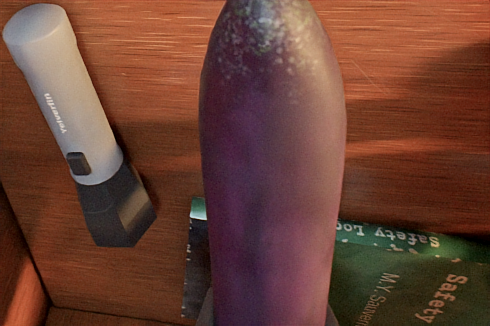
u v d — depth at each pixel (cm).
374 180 32.4
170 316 48.3
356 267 35.4
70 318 50.2
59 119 28.9
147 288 45.9
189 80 30.2
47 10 27.2
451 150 29.7
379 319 38.9
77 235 42.7
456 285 34.6
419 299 36.4
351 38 26.4
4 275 42.0
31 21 26.8
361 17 25.6
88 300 49.4
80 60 28.6
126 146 34.8
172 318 48.5
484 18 24.4
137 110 32.5
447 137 29.2
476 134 28.7
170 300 46.4
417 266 34.1
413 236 33.8
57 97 28.0
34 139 36.1
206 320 19.9
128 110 32.6
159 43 28.9
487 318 36.3
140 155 35.1
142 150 34.7
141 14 27.9
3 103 34.4
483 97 27.1
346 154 31.5
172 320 48.7
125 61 30.2
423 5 24.6
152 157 35.0
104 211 32.5
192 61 29.3
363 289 36.9
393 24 25.5
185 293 41.8
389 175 31.9
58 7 27.7
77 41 29.9
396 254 33.8
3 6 29.4
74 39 27.9
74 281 47.6
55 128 29.5
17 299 44.5
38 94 28.2
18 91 33.4
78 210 40.4
